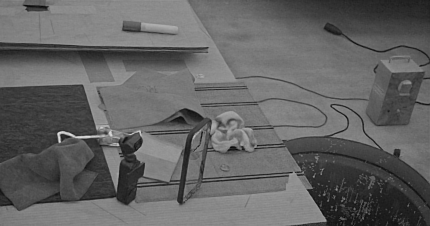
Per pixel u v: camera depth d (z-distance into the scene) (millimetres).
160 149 1629
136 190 1483
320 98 3795
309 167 2333
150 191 1519
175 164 1600
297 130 3513
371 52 4320
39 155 1461
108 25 2000
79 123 1682
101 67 1913
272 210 1521
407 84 3533
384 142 3528
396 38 4528
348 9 4802
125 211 1459
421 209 2187
